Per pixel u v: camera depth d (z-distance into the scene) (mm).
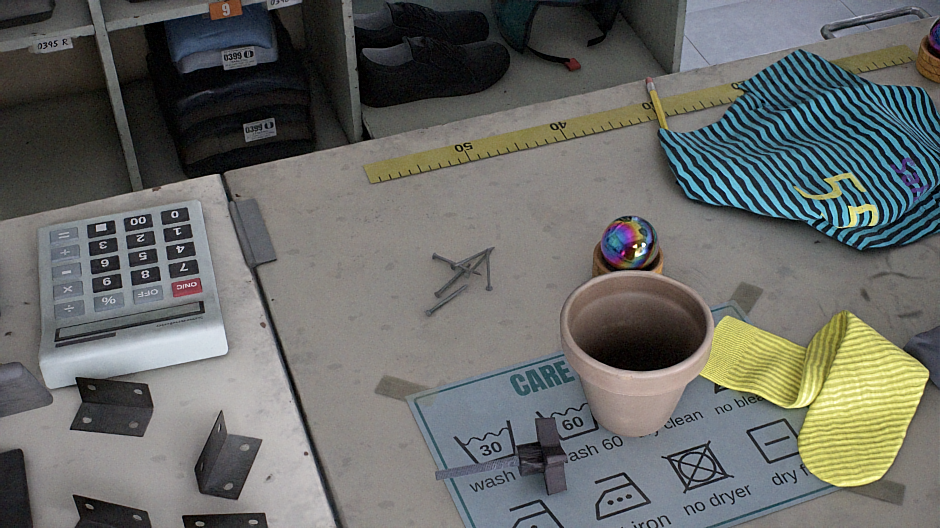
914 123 1351
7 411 985
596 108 1392
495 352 1144
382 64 2499
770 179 1253
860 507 1021
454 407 1098
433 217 1272
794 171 1267
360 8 2801
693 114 1382
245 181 1315
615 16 2685
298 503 1032
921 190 1252
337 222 1268
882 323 1162
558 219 1267
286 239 1252
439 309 1182
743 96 1385
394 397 1109
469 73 2550
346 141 2636
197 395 1114
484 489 1038
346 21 2399
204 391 1117
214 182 1314
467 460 1058
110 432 1085
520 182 1307
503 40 2707
